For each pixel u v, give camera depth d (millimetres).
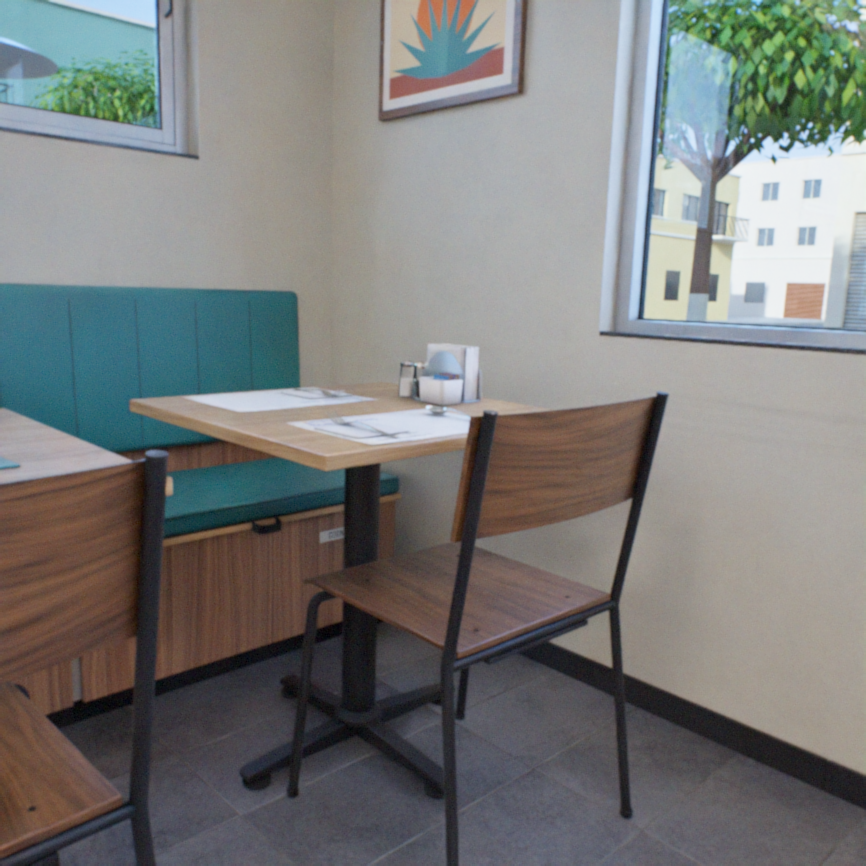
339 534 2218
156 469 768
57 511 717
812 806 1618
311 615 1496
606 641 2048
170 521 1842
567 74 1966
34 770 909
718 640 1820
